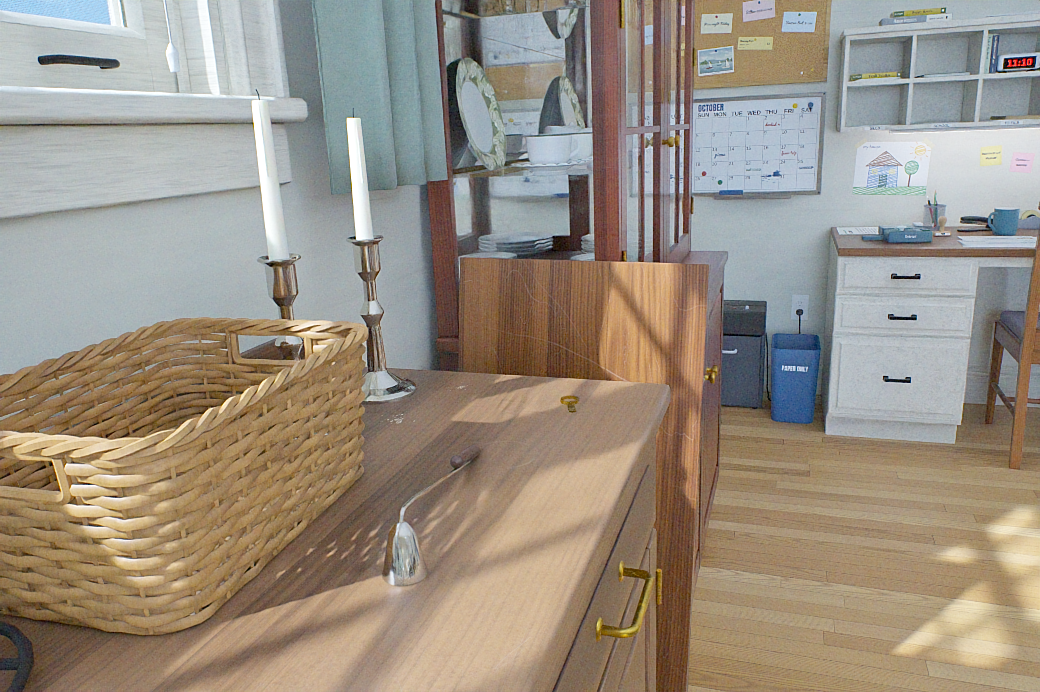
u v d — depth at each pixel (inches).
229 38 38.04
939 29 113.25
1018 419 107.89
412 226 58.01
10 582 21.60
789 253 137.93
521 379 41.40
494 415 36.32
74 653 20.50
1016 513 97.09
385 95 43.84
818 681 69.74
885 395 116.47
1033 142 122.17
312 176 45.57
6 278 27.94
